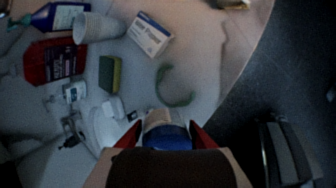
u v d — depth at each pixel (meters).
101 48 0.344
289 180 0.216
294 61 0.574
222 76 0.199
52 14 0.215
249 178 0.648
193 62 0.220
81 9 0.290
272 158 0.465
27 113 0.380
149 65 0.272
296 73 0.590
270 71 0.760
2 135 0.229
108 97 0.359
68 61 0.342
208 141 0.101
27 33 0.222
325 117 0.366
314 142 0.488
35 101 0.408
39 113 0.457
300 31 0.421
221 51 0.186
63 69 0.340
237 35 0.161
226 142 1.181
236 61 0.177
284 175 0.256
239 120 1.048
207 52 0.200
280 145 0.425
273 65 0.726
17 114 0.319
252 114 0.958
